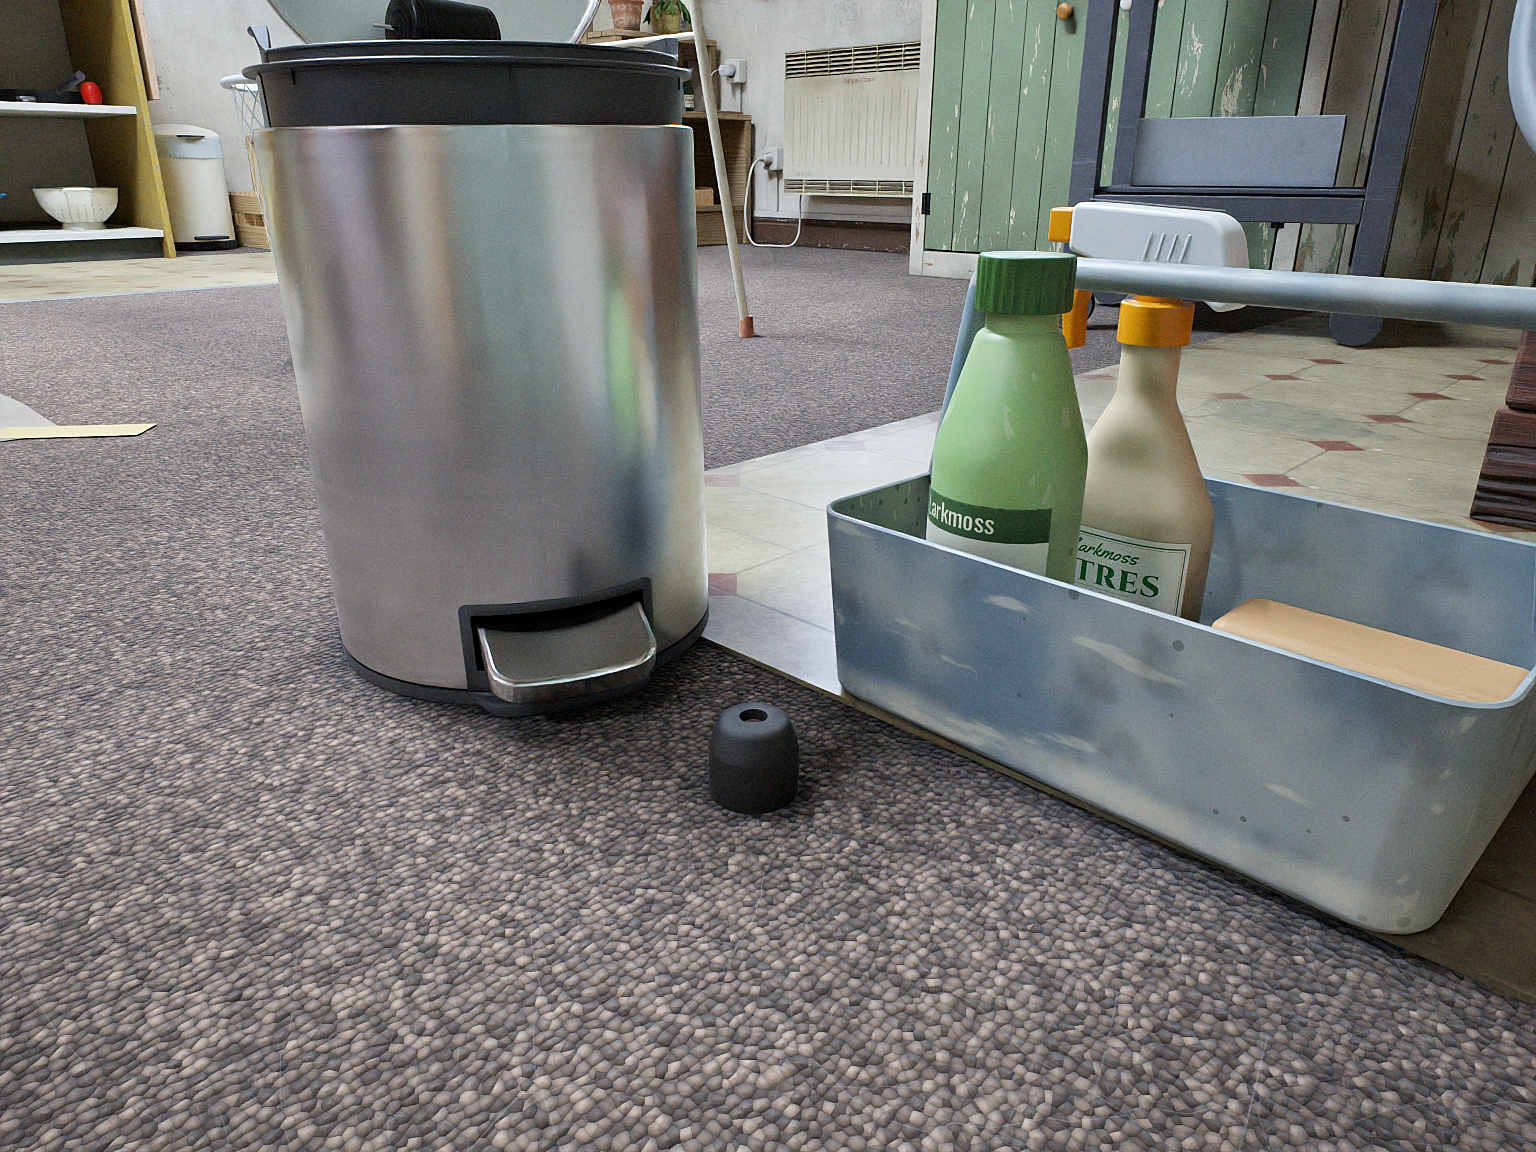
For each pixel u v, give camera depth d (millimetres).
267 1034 316
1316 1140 283
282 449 972
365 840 408
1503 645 459
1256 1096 297
